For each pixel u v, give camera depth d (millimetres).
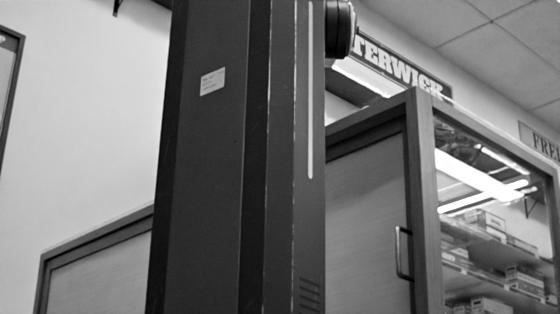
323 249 1062
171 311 1068
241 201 1059
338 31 1335
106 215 3331
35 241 3069
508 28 5329
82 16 3560
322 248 1060
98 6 3641
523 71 5799
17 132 3159
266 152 1064
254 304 984
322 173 1107
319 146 1118
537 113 6346
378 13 5230
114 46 3635
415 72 5313
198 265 1067
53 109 3309
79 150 3337
